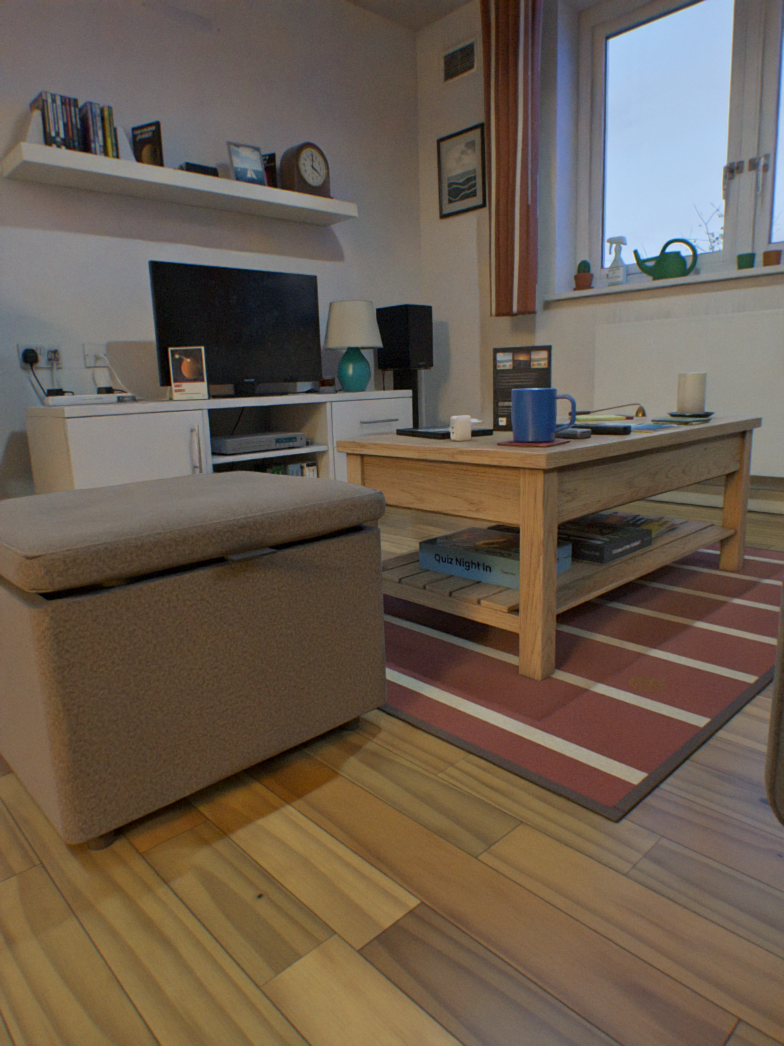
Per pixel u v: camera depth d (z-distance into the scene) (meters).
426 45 3.405
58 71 2.360
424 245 3.633
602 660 1.300
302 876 0.762
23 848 0.822
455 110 3.343
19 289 2.368
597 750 0.989
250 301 2.653
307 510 0.909
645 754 0.973
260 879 0.759
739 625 1.450
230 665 0.869
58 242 2.434
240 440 2.530
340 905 0.717
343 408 2.791
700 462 1.602
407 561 1.604
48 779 0.767
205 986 0.623
